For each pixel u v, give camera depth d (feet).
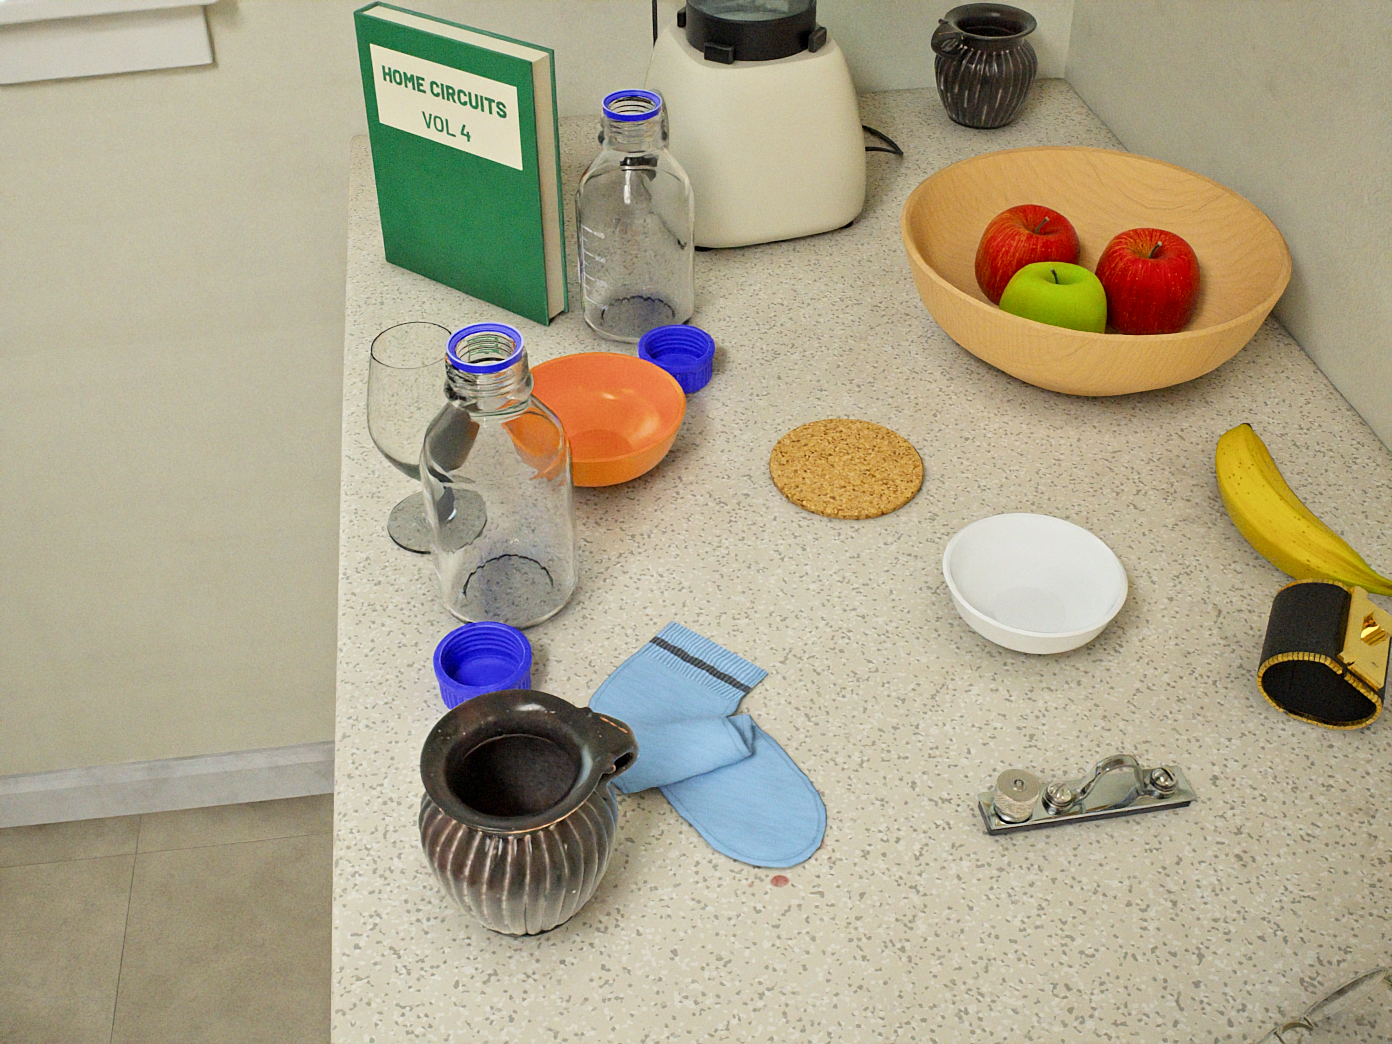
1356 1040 2.140
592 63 4.664
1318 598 2.674
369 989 2.283
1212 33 3.885
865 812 2.526
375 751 2.670
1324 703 2.660
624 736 2.288
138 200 4.731
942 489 3.202
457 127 3.602
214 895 5.943
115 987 5.609
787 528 3.119
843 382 3.528
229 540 5.556
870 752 2.631
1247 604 2.887
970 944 2.310
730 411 3.451
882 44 4.748
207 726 6.093
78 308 4.923
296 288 4.986
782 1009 2.233
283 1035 5.436
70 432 5.196
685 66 3.861
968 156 4.427
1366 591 2.829
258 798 6.318
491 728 2.341
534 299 3.734
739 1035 2.201
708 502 3.194
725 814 2.520
